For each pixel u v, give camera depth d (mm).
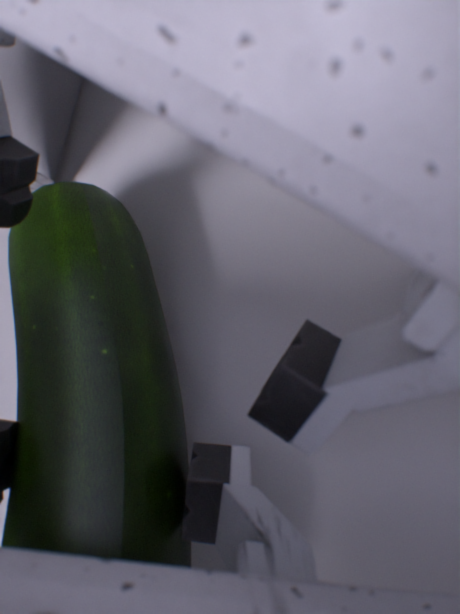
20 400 118
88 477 102
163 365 124
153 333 125
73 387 110
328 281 141
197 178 160
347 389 76
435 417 126
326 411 80
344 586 70
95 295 118
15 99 142
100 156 174
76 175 175
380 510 125
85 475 102
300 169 55
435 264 54
